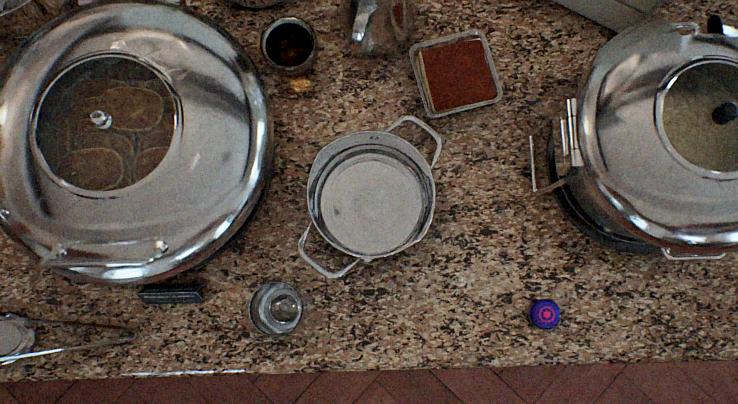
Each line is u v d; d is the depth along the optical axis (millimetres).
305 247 1038
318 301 1023
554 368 1893
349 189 1047
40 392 1892
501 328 1014
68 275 896
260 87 938
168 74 888
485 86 1042
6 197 882
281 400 1883
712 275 1026
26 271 1035
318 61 1092
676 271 1027
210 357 1010
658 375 1887
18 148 876
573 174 906
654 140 803
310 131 1071
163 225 868
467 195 1051
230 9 1109
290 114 1077
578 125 852
